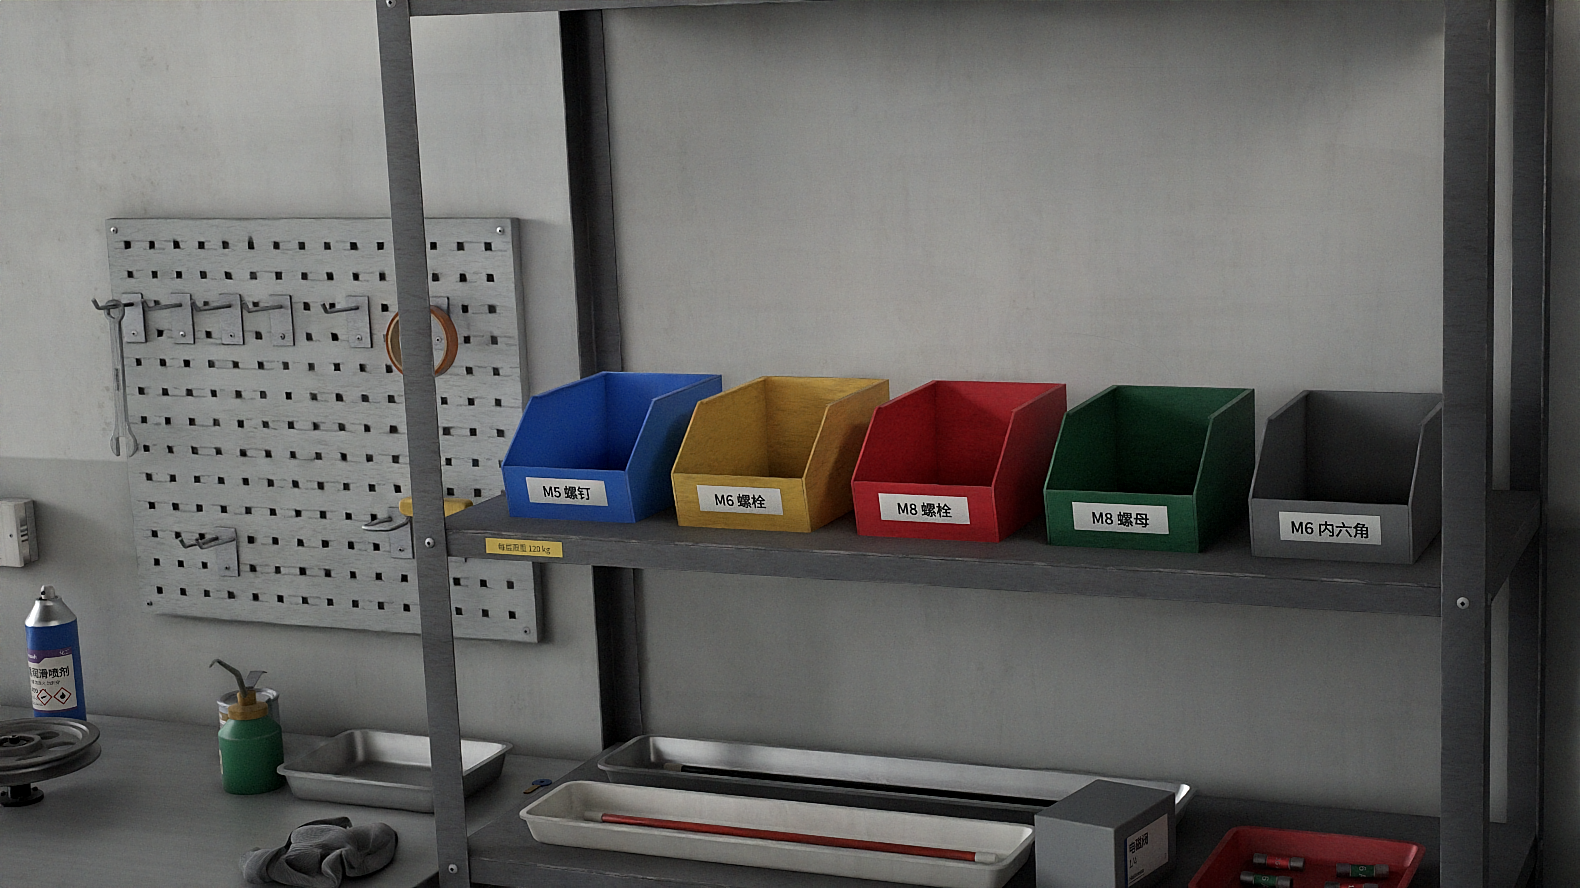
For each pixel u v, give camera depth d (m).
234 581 3.299
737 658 3.045
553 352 3.068
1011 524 2.527
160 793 3.093
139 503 3.338
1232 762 2.819
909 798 2.758
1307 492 2.592
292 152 3.163
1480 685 2.257
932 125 2.820
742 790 2.851
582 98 2.973
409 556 3.179
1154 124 2.719
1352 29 2.617
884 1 2.815
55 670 3.337
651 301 3.001
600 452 2.893
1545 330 2.553
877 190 2.860
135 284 3.273
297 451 3.221
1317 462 2.582
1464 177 2.180
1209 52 2.681
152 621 3.391
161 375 3.284
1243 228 2.702
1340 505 2.339
